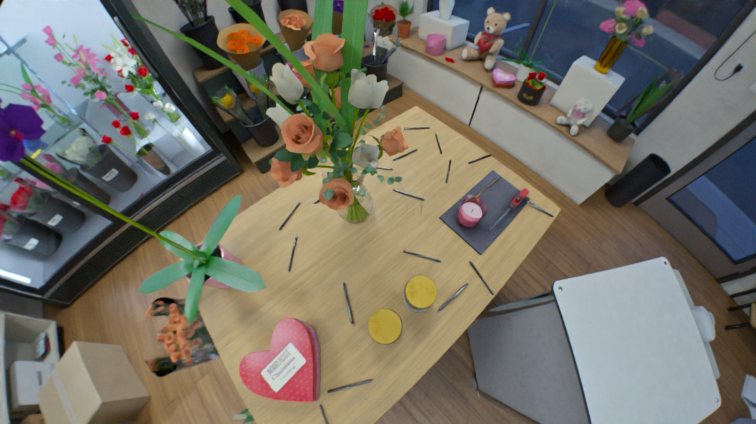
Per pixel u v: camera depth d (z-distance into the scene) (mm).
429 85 2071
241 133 1651
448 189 753
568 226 1544
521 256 642
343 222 692
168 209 1445
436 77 1947
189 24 1233
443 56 1830
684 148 1147
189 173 1444
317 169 792
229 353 510
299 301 580
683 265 1376
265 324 549
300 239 664
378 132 884
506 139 1813
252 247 650
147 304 1240
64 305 1123
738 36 611
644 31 878
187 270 491
